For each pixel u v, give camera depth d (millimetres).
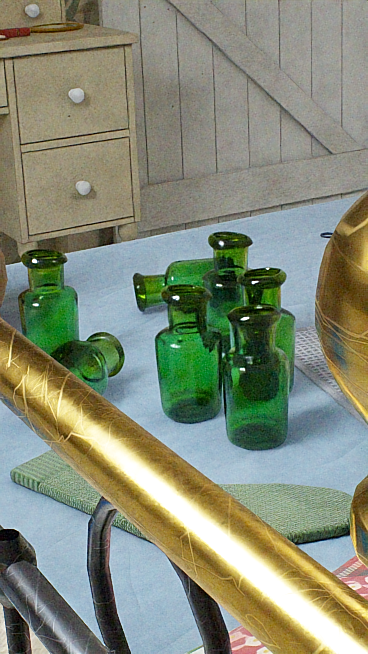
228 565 298
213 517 312
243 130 3222
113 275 1474
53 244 3153
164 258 1532
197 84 3108
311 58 3266
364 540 217
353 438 1018
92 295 1405
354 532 222
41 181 2557
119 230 2718
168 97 3077
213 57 3109
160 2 2985
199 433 1040
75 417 379
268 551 294
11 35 2565
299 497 902
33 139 2519
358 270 192
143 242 1579
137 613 784
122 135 2623
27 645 519
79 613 787
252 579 289
